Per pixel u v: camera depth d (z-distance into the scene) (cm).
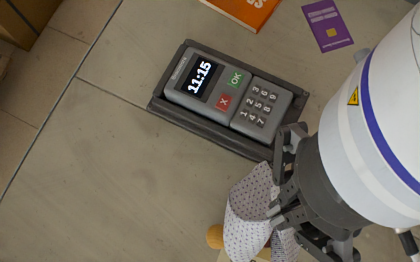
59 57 163.1
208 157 56.0
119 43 60.1
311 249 33.2
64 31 166.0
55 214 53.7
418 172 16.8
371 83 18.1
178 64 54.7
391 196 19.3
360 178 20.1
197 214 54.1
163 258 52.6
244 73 54.3
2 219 53.4
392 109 16.7
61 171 55.2
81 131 56.6
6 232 53.0
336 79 59.1
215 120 54.8
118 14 61.3
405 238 24.1
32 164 55.4
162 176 55.2
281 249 52.7
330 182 24.2
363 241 53.5
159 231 53.4
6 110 157.1
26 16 152.3
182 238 53.3
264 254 52.7
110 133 56.6
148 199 54.4
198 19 61.2
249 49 60.1
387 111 17.0
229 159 55.9
